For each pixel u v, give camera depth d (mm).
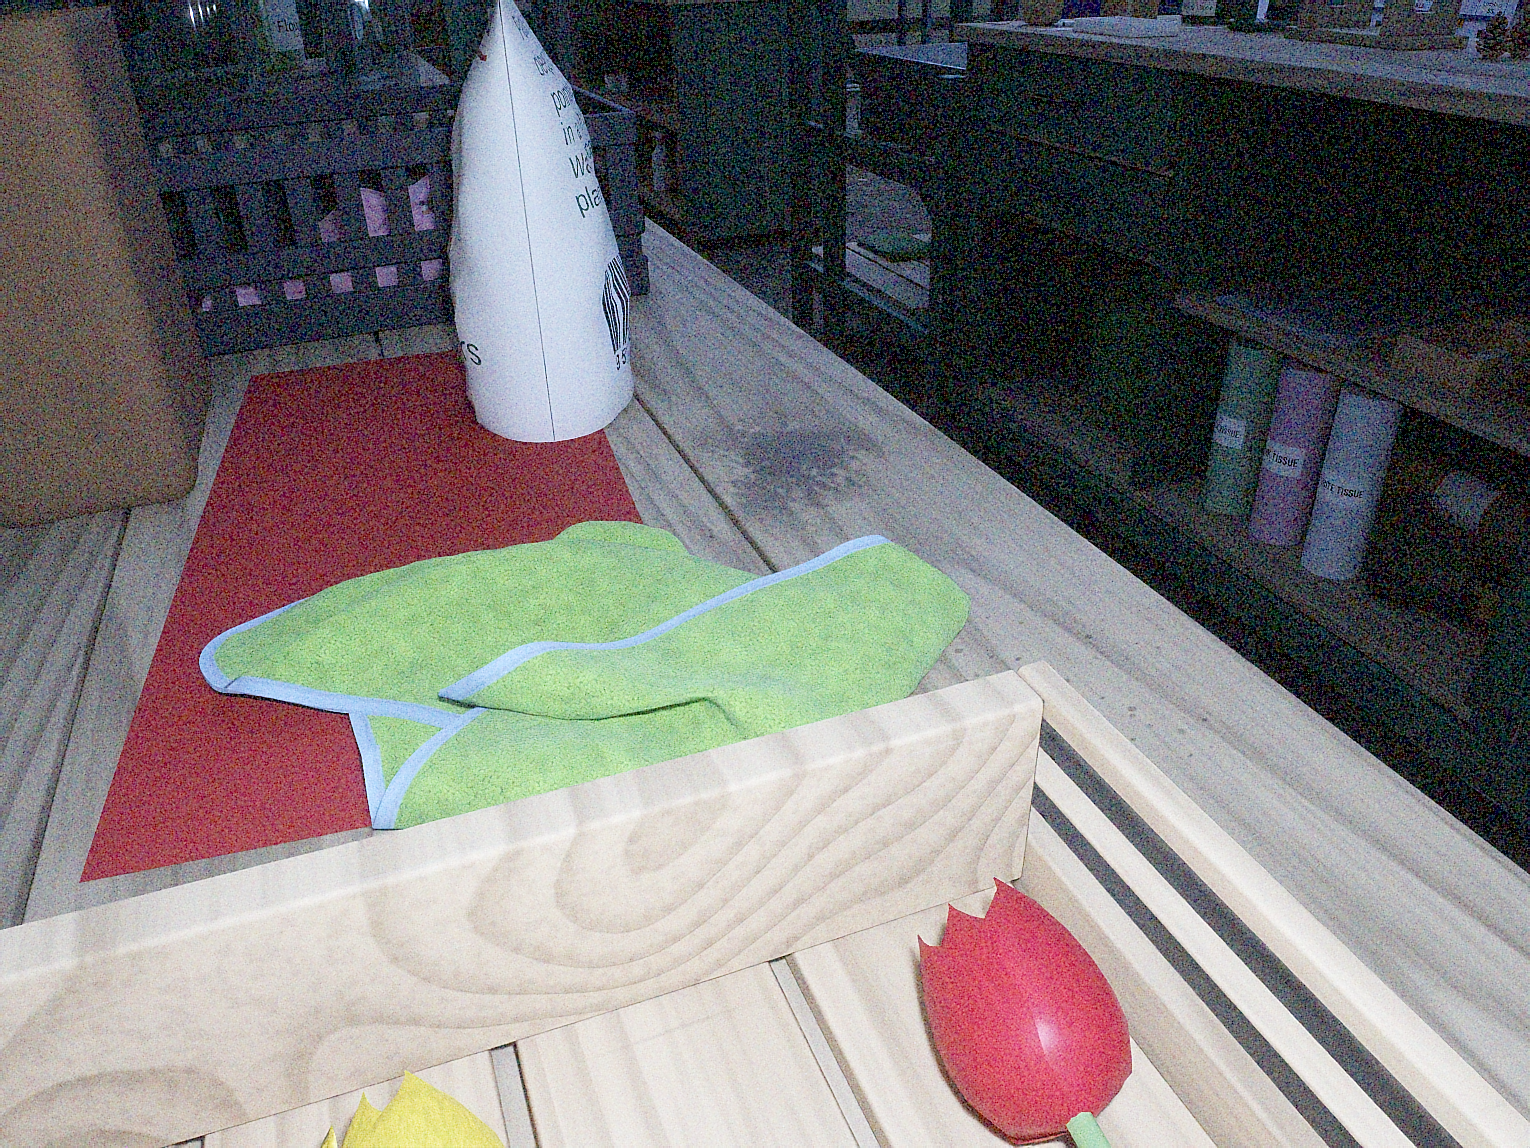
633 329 750
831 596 388
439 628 394
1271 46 1645
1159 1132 231
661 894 249
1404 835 316
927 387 2676
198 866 320
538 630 398
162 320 544
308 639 382
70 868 320
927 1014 241
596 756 328
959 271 2373
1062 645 408
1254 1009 217
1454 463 1982
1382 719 1529
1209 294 1807
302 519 514
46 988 203
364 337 756
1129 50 1702
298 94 1419
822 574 398
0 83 433
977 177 2230
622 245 800
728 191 4117
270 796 345
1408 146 1849
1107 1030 217
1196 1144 228
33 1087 212
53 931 209
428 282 762
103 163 466
